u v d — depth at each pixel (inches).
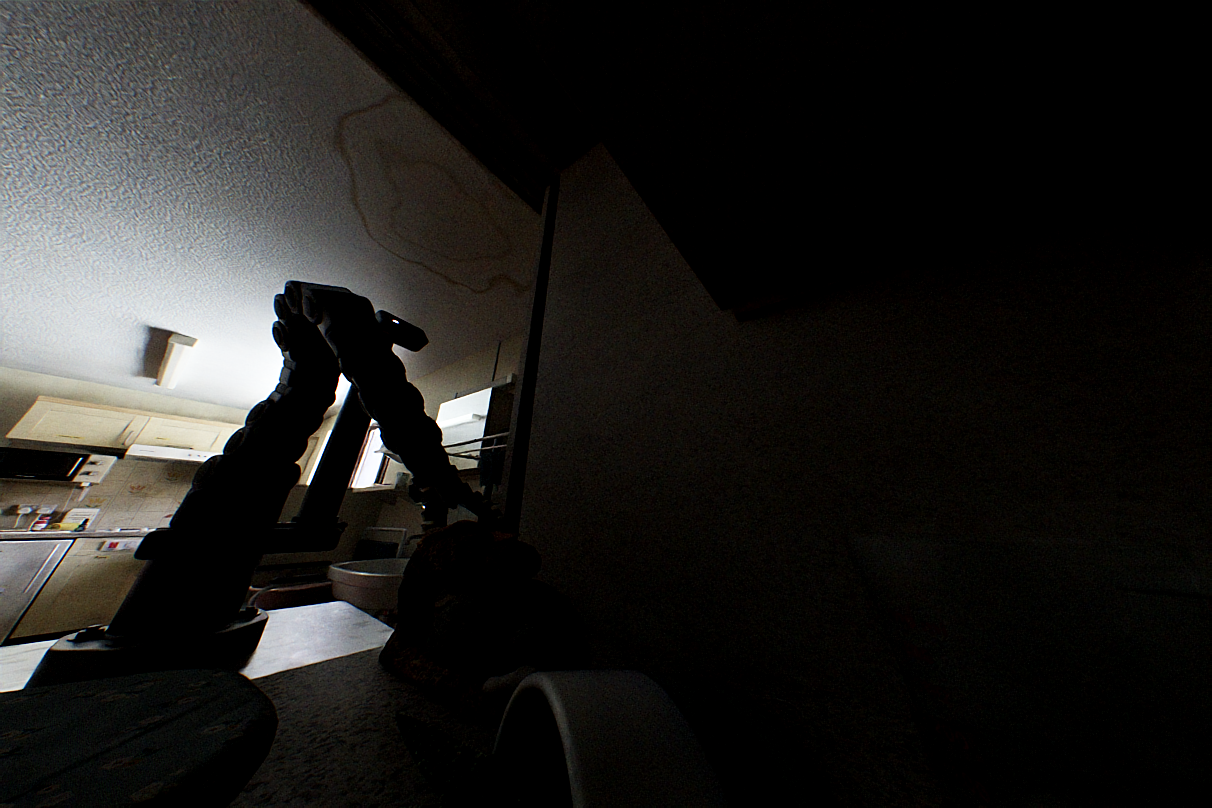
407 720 3.32
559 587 14.59
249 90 33.86
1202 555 6.47
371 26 22.79
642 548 13.08
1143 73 7.03
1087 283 8.77
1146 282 8.19
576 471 16.57
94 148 39.34
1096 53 6.74
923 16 6.26
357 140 38.28
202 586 15.32
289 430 19.26
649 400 15.62
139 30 29.73
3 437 95.36
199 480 16.91
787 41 6.61
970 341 9.70
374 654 10.60
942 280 10.68
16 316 72.97
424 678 8.50
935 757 5.19
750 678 9.20
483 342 82.25
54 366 97.54
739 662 9.98
